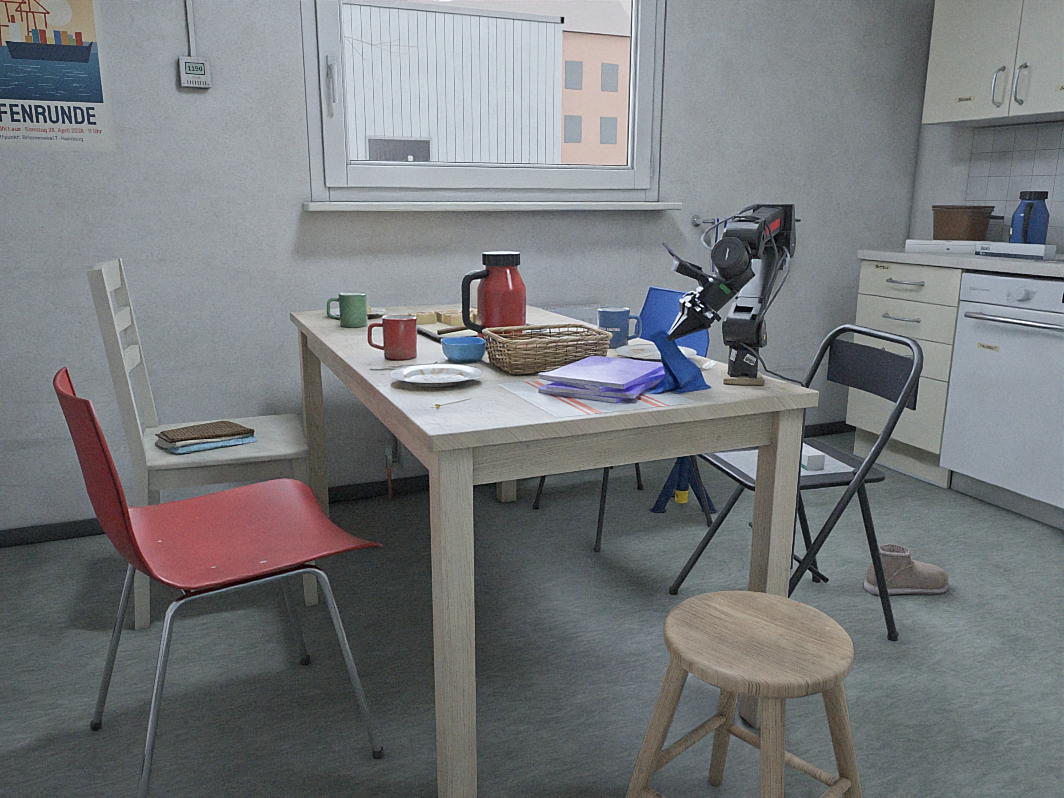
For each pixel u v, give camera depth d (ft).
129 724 5.990
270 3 8.868
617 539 9.252
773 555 5.652
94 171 8.567
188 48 8.658
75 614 7.557
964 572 8.466
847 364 7.506
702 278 5.262
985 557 8.821
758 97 11.501
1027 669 6.729
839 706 4.416
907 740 5.843
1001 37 10.304
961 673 6.669
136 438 6.934
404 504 10.278
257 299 9.475
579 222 10.847
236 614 7.567
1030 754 5.701
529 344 5.764
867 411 11.739
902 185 12.865
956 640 7.166
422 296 10.232
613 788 5.359
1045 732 5.936
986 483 10.405
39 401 8.830
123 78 8.489
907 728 5.975
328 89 9.253
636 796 4.588
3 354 8.604
